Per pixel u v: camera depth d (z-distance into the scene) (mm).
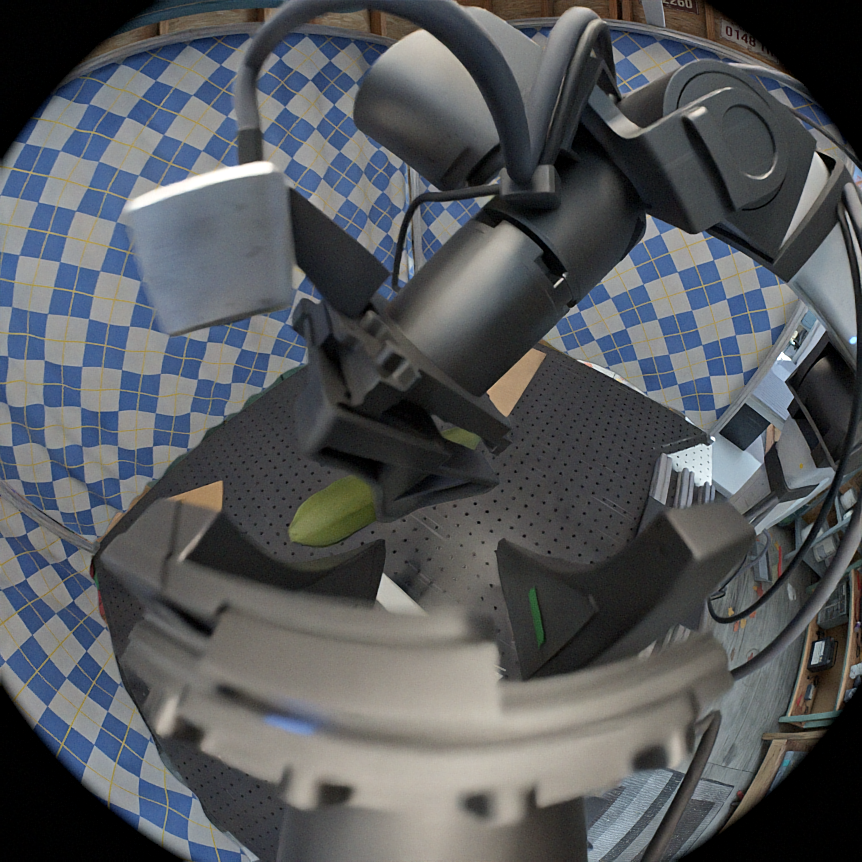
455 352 91
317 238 59
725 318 382
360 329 80
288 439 572
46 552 185
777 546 817
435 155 68
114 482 394
